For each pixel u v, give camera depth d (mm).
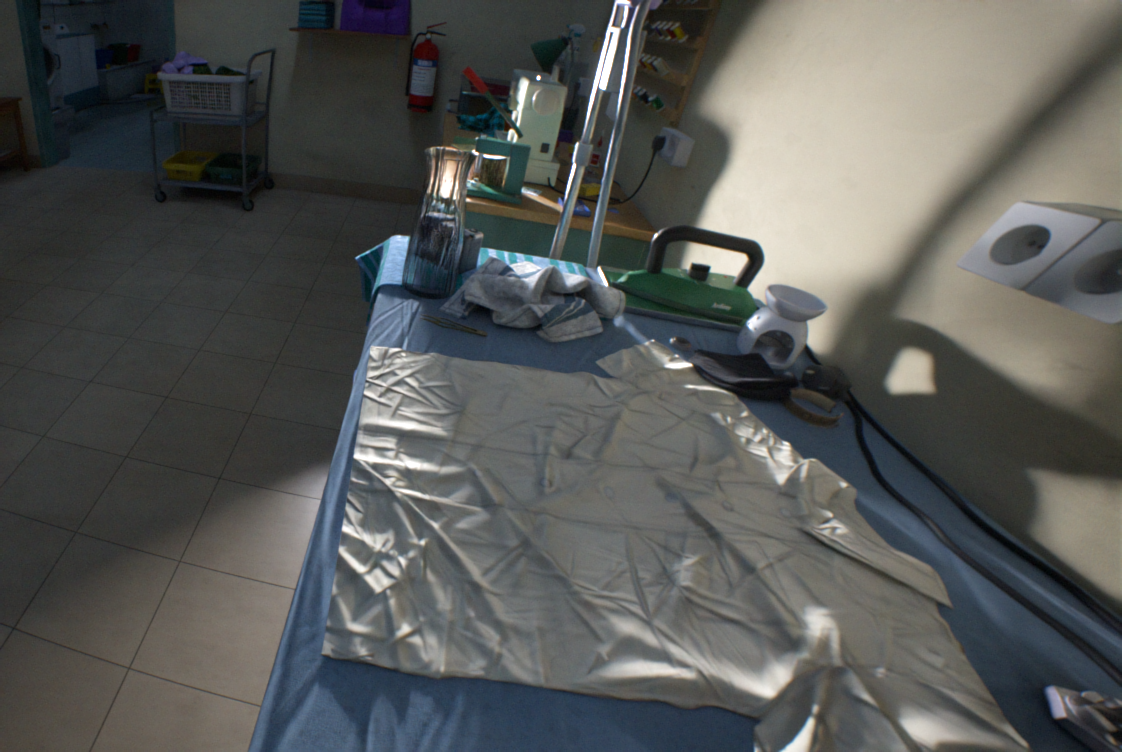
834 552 447
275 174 3719
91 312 2330
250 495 1560
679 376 677
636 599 414
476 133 2145
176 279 2601
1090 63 513
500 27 2915
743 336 735
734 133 1068
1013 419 507
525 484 518
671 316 803
